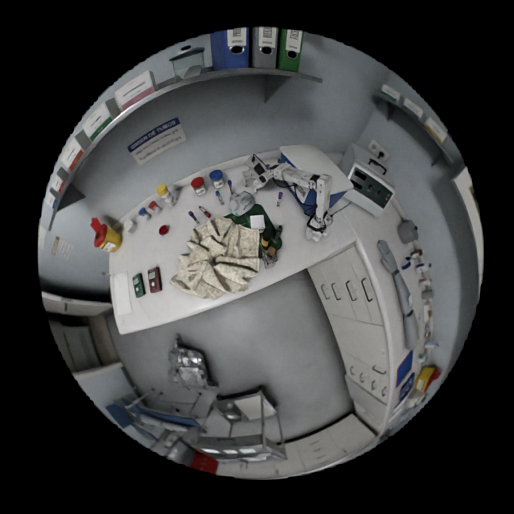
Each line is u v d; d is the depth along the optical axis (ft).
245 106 1.030
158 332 3.624
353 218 1.739
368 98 0.708
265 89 0.812
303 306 4.130
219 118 1.089
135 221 1.659
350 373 2.761
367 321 1.908
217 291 1.297
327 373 3.338
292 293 4.252
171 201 1.618
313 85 0.750
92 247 1.355
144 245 1.539
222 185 1.788
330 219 1.428
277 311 4.079
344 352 3.053
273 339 3.805
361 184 1.480
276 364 3.531
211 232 1.553
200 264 1.382
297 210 1.727
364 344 2.039
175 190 1.798
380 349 1.501
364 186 1.476
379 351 1.524
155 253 1.510
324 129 1.645
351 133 1.745
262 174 1.213
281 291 4.266
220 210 1.701
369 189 1.464
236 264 1.404
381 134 1.283
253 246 1.542
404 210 1.722
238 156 1.831
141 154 0.944
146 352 3.260
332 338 3.777
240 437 0.944
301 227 1.654
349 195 1.719
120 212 1.433
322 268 3.198
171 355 2.813
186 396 2.806
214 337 3.760
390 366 1.035
